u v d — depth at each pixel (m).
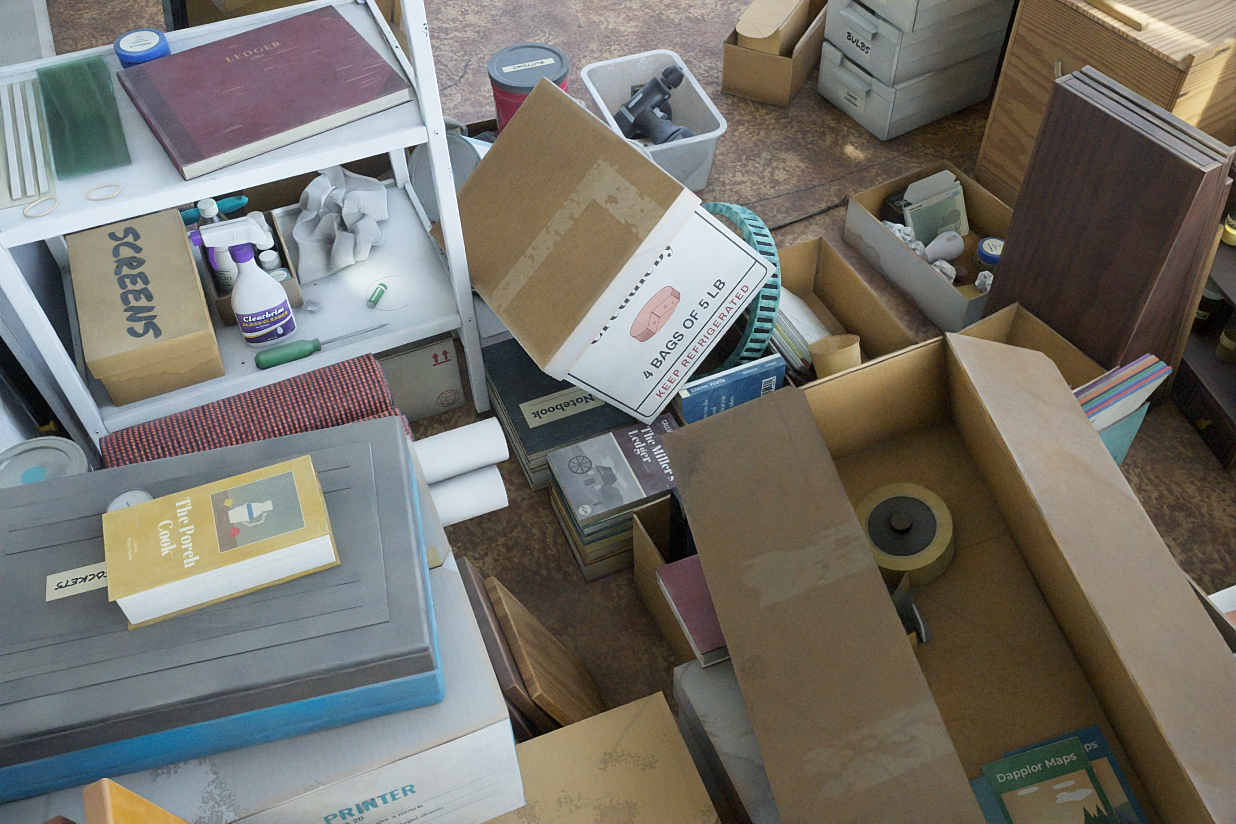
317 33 1.662
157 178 1.476
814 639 1.090
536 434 1.827
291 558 0.918
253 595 0.924
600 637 1.684
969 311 2.017
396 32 2.265
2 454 1.254
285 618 0.908
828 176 2.419
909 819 0.979
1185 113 1.832
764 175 2.428
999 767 1.144
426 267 1.884
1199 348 1.933
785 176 2.423
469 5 2.940
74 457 1.247
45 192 1.456
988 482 1.301
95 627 0.908
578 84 2.682
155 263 1.747
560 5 2.929
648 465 1.708
